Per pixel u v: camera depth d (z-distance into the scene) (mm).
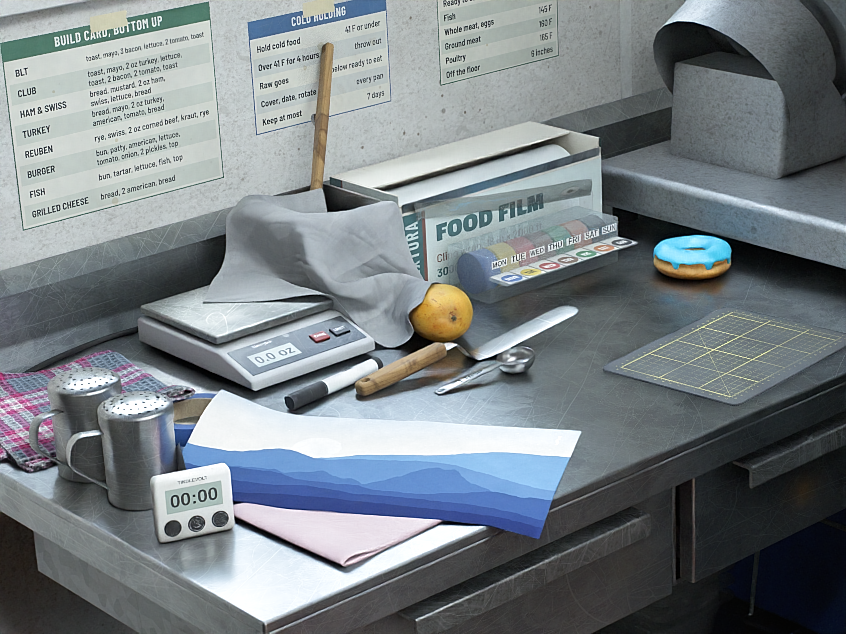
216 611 1758
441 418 2094
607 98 2900
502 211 2506
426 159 2533
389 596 1792
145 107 2393
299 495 1926
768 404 2089
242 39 2462
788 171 2564
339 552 1799
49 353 2314
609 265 2522
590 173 2592
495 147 2570
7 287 2279
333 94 2572
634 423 2059
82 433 1905
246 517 1878
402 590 1801
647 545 2045
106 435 1904
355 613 1770
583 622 2008
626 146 2876
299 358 2214
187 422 2116
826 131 2595
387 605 1793
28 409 2141
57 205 2345
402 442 2032
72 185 2352
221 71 2453
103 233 2397
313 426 2088
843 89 2619
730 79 2589
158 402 1911
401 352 2275
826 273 2456
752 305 2364
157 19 2375
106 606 2125
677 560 2167
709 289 2423
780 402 2098
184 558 1822
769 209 2459
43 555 2208
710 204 2527
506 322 2350
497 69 2746
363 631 1812
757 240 2483
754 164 2584
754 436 2082
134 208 2417
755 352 2219
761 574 2995
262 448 2041
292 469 1990
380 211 2361
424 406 2126
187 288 2433
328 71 2513
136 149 2398
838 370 2166
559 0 2793
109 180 2384
